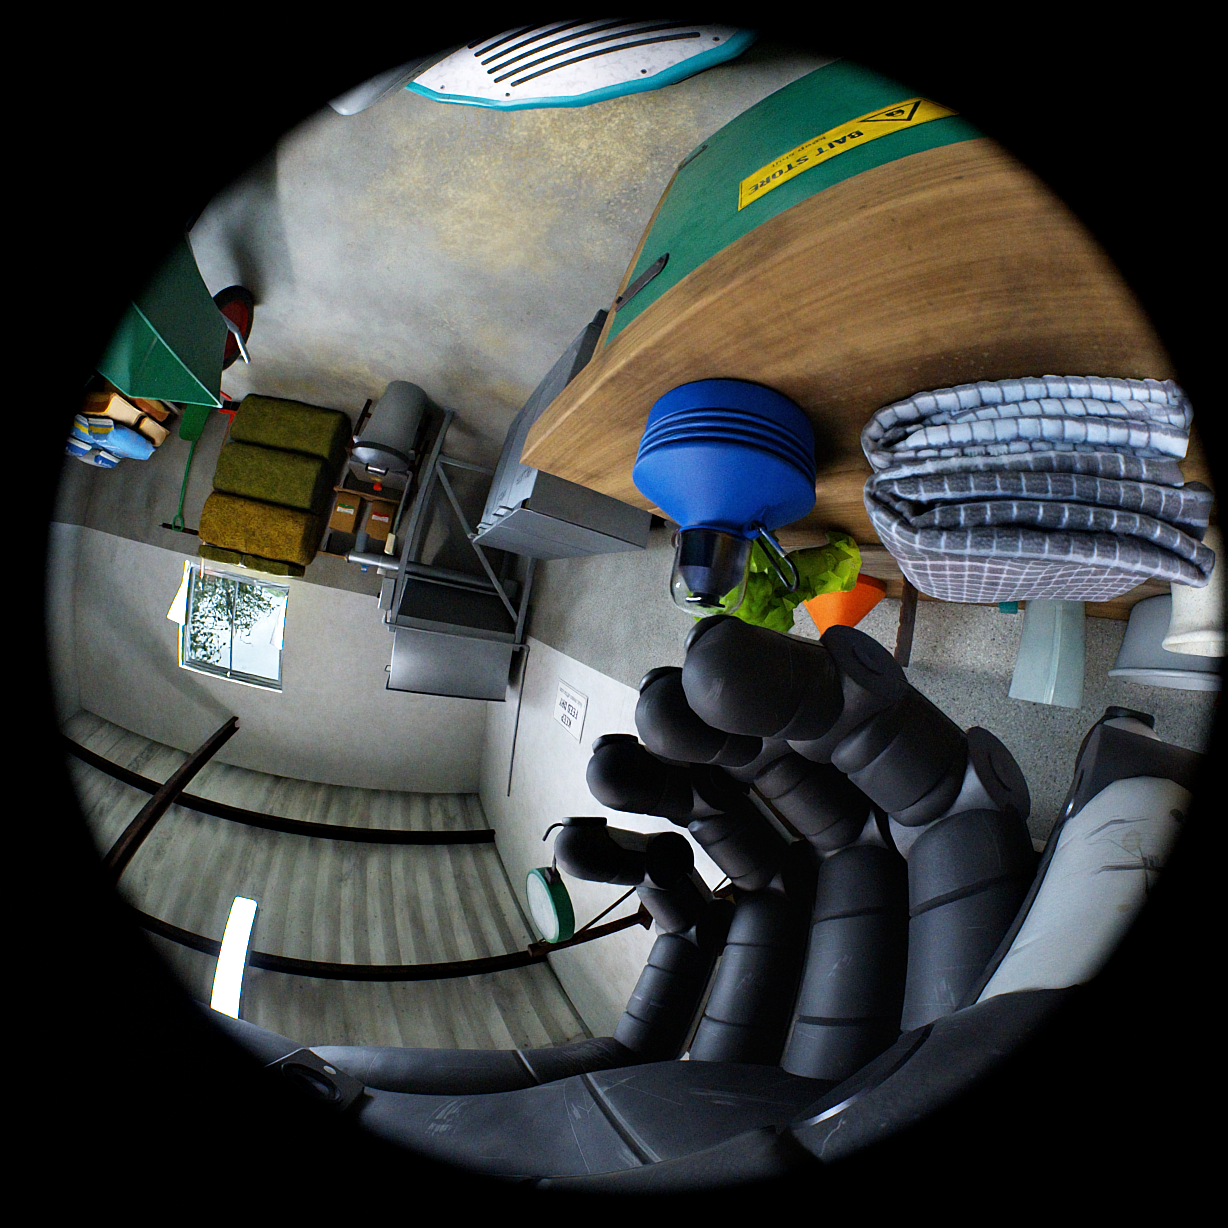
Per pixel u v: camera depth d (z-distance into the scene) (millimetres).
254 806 1202
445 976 912
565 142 261
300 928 694
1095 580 67
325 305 633
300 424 1317
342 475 1874
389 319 817
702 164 181
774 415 135
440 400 1476
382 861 1510
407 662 1596
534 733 1734
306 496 1434
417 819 2078
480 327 939
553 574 1879
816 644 54
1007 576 106
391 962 848
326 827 1415
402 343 978
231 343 445
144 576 779
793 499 152
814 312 85
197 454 1009
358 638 2075
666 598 1051
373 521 1952
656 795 74
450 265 620
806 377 122
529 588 1978
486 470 1769
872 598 430
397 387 1247
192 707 1117
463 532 2506
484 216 458
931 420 102
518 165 312
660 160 310
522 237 550
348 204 264
